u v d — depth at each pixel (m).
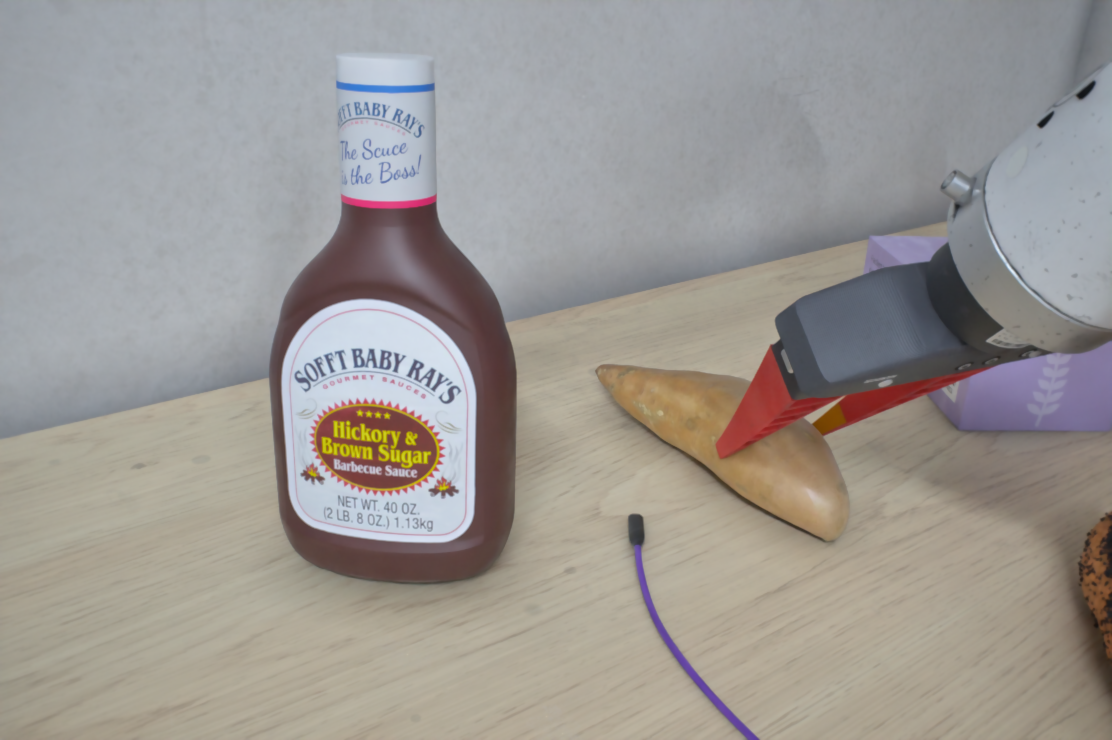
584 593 0.458
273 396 0.437
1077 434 0.624
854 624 0.443
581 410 0.636
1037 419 0.622
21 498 0.520
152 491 0.530
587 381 0.678
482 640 0.426
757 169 0.923
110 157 0.583
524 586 0.462
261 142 0.633
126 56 0.569
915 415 0.643
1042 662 0.423
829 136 0.968
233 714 0.382
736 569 0.479
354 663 0.410
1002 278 0.330
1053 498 0.550
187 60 0.589
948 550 0.500
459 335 0.412
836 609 0.453
